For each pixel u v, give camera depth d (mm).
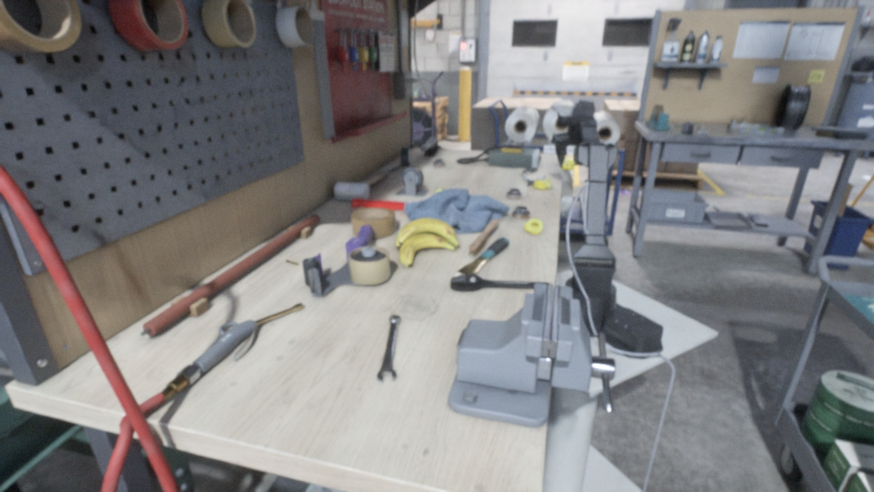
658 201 3176
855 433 1311
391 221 1158
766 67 2999
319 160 1363
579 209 3616
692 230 3665
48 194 625
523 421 571
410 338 754
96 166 687
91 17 657
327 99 1262
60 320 674
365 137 1668
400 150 1858
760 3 6202
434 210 1283
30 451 800
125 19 671
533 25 13878
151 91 766
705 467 1587
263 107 1083
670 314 1174
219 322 801
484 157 2017
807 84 2975
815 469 1323
